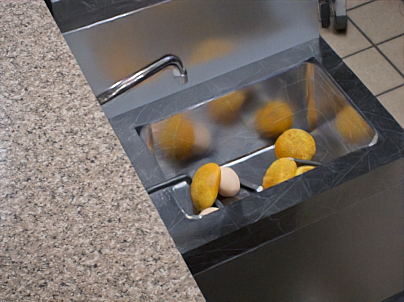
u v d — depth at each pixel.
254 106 1.884
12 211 1.152
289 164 1.804
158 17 1.774
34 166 1.204
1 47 1.392
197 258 1.588
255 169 1.904
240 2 1.829
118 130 1.802
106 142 1.221
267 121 1.914
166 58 1.640
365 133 1.759
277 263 1.666
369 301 1.807
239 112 1.877
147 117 1.819
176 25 1.797
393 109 3.004
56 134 1.242
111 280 1.059
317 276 1.720
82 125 1.249
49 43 1.386
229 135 1.892
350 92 1.808
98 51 1.756
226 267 1.623
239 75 1.878
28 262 1.091
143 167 1.724
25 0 1.473
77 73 1.329
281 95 1.899
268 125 1.919
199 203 1.810
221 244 1.595
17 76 1.339
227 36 1.852
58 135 1.241
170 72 1.838
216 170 1.813
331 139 1.909
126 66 1.794
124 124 1.812
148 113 1.827
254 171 1.900
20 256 1.099
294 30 1.908
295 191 1.641
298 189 1.644
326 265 1.717
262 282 1.672
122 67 1.791
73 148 1.220
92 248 1.096
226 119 1.872
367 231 1.720
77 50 1.738
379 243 1.746
